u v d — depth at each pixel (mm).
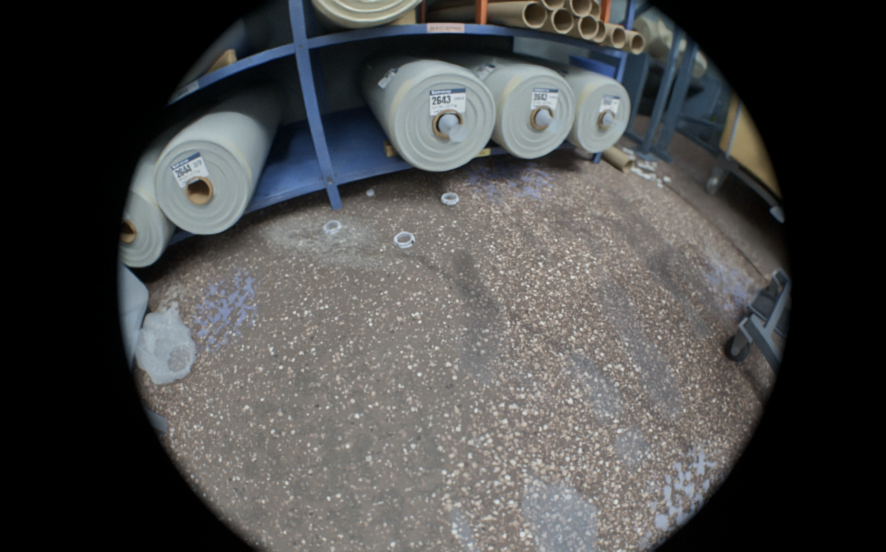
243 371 517
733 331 587
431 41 1268
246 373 514
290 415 467
